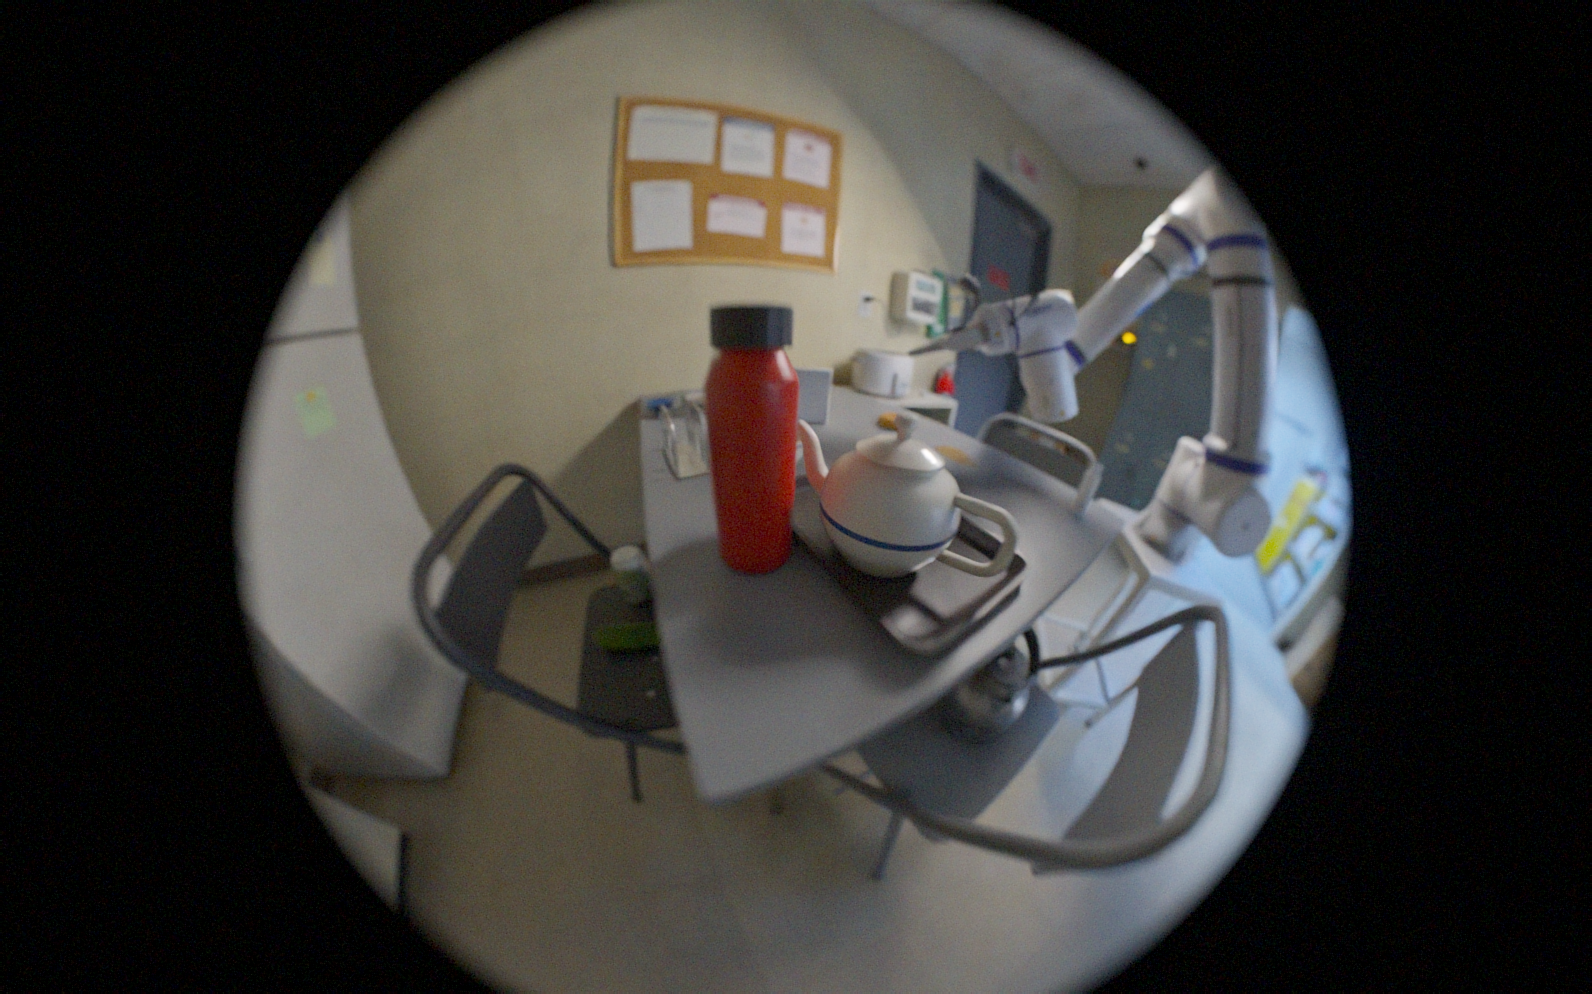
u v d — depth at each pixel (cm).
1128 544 54.4
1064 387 43.9
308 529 21.6
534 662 86.5
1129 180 73.8
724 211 77.3
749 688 19.2
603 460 108.2
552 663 87.9
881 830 55.1
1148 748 15.1
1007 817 52.3
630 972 21.3
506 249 54.7
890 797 30.2
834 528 26.0
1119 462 151.9
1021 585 27.6
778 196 79.8
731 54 38.3
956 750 36.9
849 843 52.9
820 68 48.5
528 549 44.3
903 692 19.0
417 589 17.7
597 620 55.1
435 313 52.1
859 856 49.9
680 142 56.8
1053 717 38.5
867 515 23.3
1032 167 91.2
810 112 61.5
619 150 51.1
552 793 53.4
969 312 153.8
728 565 28.7
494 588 32.7
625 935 28.7
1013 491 46.4
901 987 21.2
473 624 25.5
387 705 33.7
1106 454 159.9
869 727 17.0
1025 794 56.5
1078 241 139.7
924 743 38.5
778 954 30.0
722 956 28.6
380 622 40.1
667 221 72.5
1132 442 140.1
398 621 47.0
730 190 73.3
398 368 52.1
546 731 67.8
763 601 25.9
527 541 44.2
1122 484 152.7
